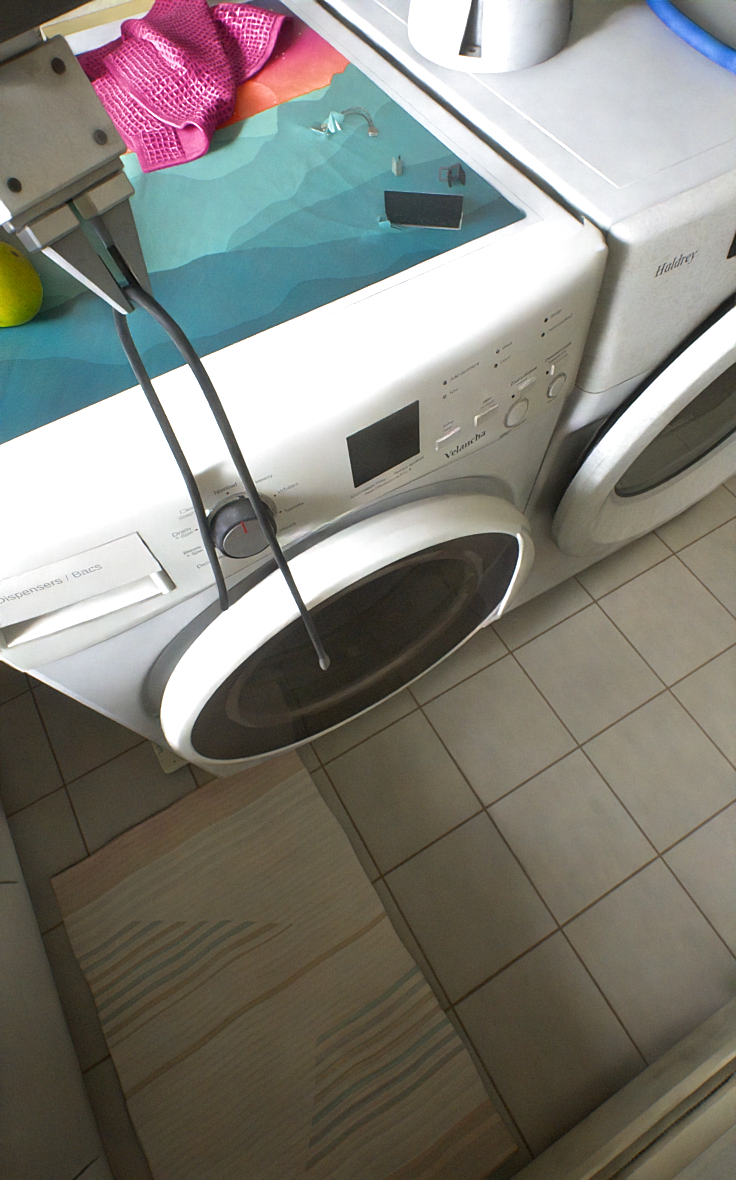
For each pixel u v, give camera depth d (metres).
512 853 1.226
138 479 0.467
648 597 1.459
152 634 0.618
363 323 0.533
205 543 0.518
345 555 0.608
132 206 0.613
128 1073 1.079
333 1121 1.045
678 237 0.613
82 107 0.295
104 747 1.343
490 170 0.624
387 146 0.644
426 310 0.538
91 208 0.320
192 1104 1.061
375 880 1.212
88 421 0.494
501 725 1.337
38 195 0.295
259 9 0.736
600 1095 1.054
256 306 0.544
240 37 0.739
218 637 0.623
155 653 0.656
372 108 0.676
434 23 0.700
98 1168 0.912
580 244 0.569
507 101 0.687
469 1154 1.017
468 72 0.717
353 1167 1.018
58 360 0.522
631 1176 0.871
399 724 1.345
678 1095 0.918
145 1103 1.060
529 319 0.552
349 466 0.550
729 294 0.721
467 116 0.689
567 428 0.813
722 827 1.233
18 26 0.210
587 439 0.897
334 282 0.554
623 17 0.760
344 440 0.521
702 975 1.125
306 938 1.166
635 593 1.464
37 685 1.412
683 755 1.297
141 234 0.593
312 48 0.737
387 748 1.323
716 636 1.411
